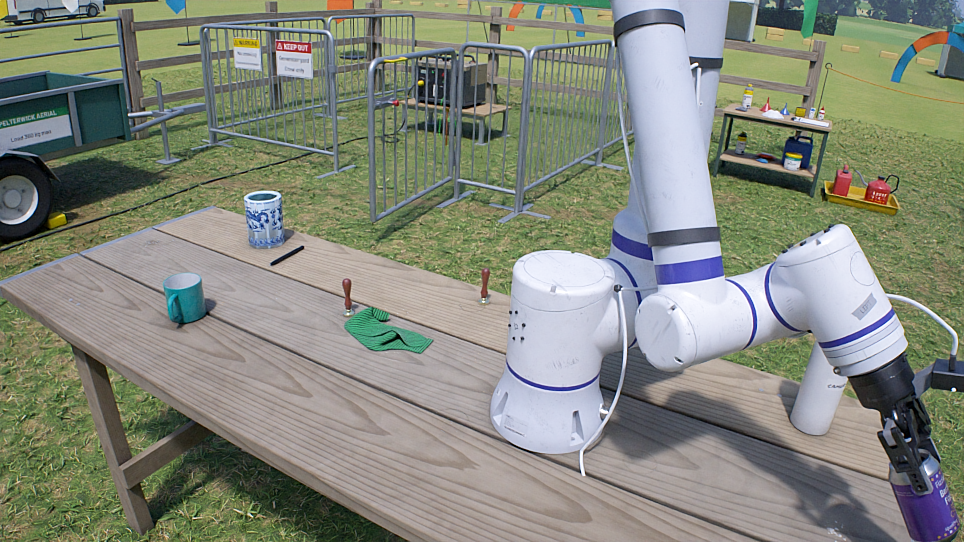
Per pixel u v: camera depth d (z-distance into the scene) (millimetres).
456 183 4343
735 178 5328
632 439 1028
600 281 922
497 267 3394
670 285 758
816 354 1009
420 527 836
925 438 727
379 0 8048
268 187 4470
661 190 749
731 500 904
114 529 1631
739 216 4423
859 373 694
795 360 2662
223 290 1432
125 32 5232
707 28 841
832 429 1065
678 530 849
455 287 1509
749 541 831
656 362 764
